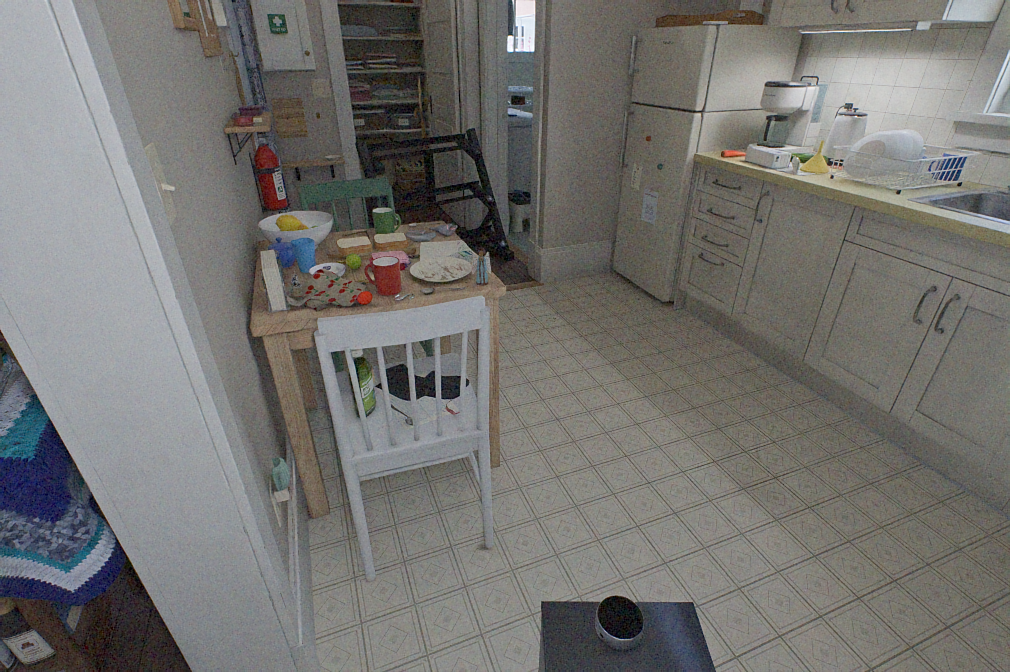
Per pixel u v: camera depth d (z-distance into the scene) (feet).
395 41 17.384
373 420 4.797
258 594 3.277
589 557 5.224
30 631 3.556
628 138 10.201
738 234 8.232
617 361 8.479
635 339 9.117
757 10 8.673
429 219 15.456
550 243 10.934
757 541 5.394
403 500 5.880
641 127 9.759
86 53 1.822
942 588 4.926
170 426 2.551
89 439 2.435
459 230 14.527
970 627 4.595
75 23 1.777
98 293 2.167
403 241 5.885
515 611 4.725
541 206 10.616
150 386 2.425
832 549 5.308
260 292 4.986
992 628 4.587
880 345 6.439
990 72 6.363
